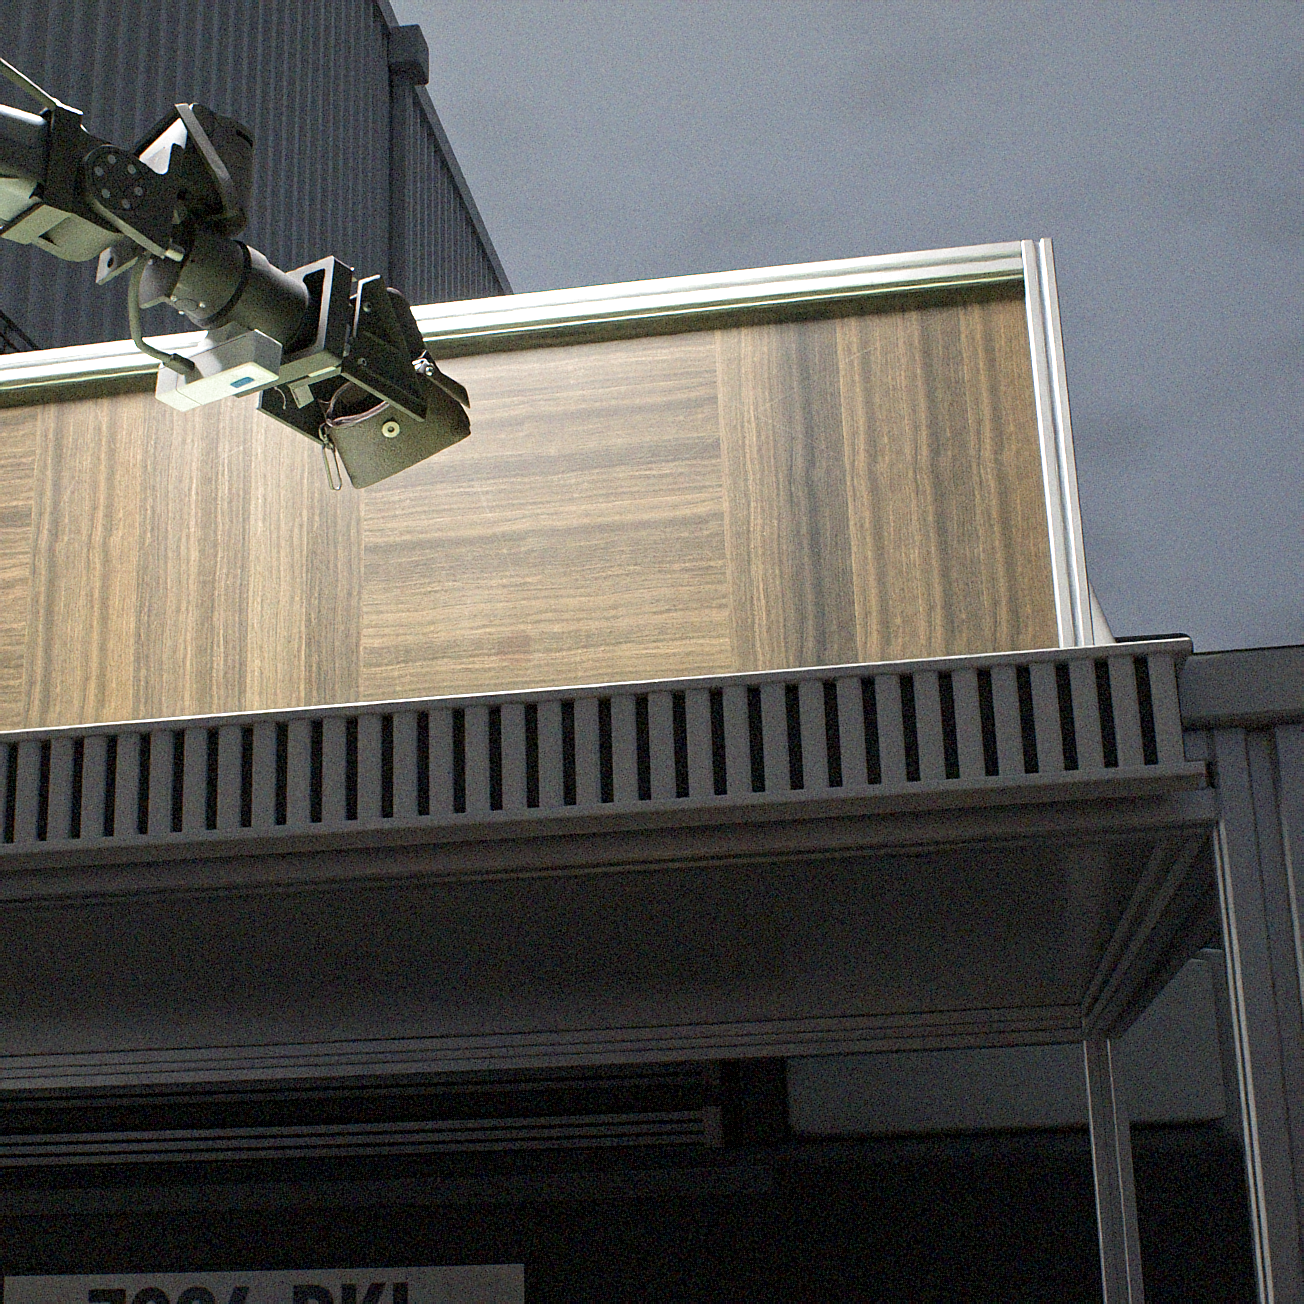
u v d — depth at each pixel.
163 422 2.019
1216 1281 1.882
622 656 1.865
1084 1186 1.876
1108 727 0.615
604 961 1.235
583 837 0.674
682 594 1.871
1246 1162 0.631
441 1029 1.686
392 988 1.348
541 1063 1.736
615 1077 2.028
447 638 1.901
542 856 0.674
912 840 0.654
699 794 0.629
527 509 1.921
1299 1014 0.624
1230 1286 1.885
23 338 6.121
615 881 0.921
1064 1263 1.851
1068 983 1.492
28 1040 1.669
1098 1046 1.663
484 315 1.959
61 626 1.979
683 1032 1.721
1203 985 1.995
